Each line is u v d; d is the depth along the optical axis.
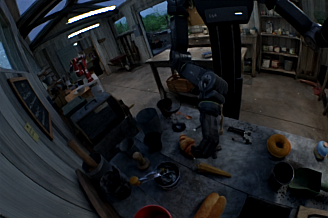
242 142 0.448
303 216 0.136
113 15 4.340
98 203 0.305
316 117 1.037
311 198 0.163
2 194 0.056
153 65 1.945
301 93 1.474
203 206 0.283
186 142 0.484
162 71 3.765
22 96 0.371
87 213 0.255
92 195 0.326
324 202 0.118
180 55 0.546
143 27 4.060
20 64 0.761
